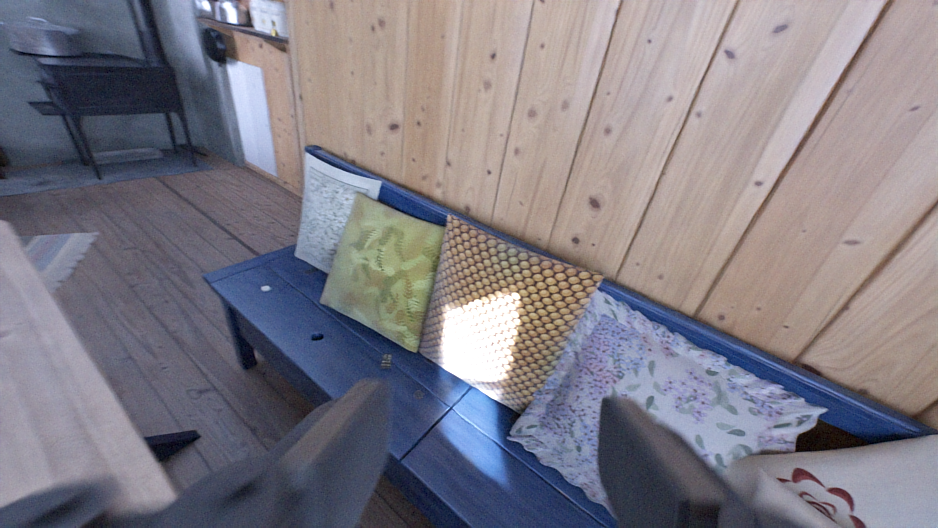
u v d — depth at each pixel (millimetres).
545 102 783
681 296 761
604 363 741
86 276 1730
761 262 656
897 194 529
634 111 690
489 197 964
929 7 456
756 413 652
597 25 676
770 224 629
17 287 632
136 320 1552
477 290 822
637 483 65
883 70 495
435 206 1015
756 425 648
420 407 889
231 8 2205
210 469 1113
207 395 1313
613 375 725
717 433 644
